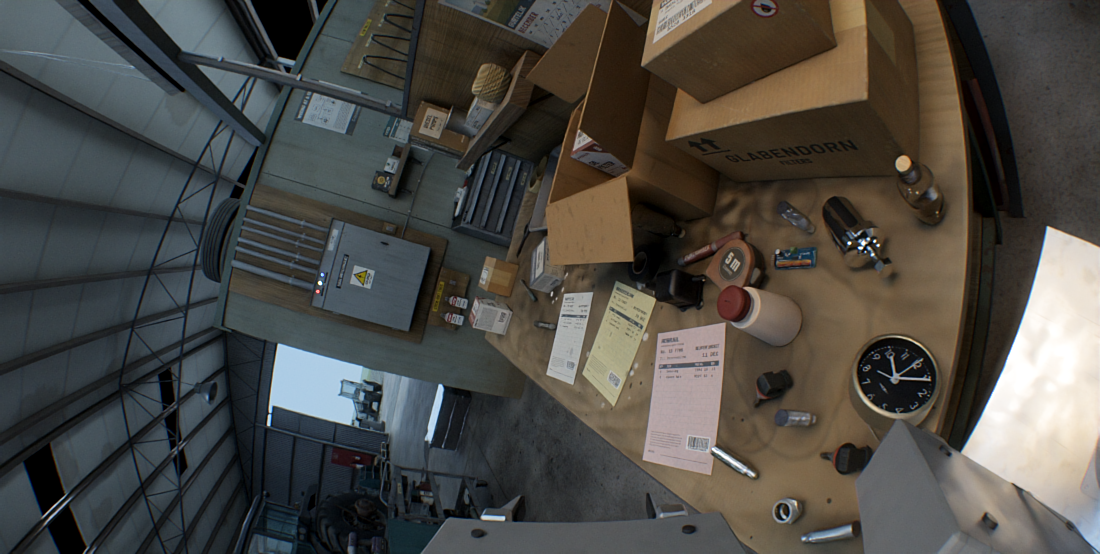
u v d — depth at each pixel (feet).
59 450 8.601
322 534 17.538
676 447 1.772
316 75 8.328
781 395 1.346
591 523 0.560
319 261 8.592
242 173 25.104
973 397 1.678
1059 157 1.313
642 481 5.654
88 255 10.328
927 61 0.911
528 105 2.941
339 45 8.451
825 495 1.027
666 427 1.881
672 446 1.798
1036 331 0.725
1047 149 1.435
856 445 0.993
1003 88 1.830
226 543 27.253
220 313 7.793
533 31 2.445
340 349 9.070
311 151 8.496
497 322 4.478
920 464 0.249
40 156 5.550
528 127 4.225
